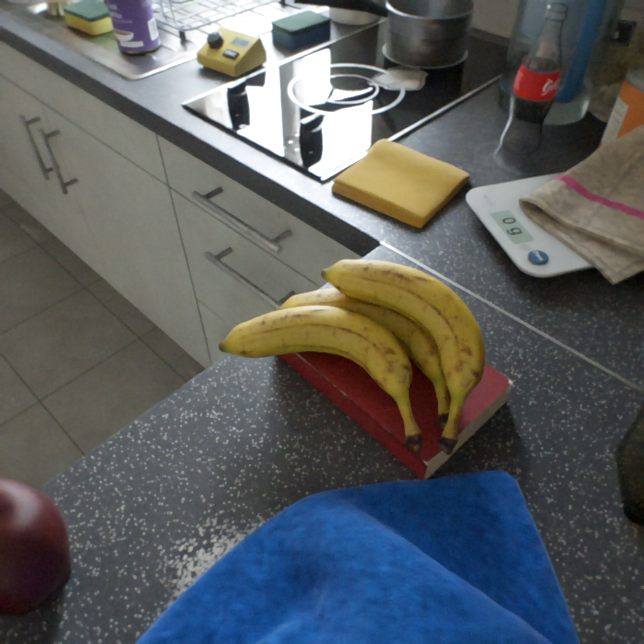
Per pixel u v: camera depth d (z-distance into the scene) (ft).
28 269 6.489
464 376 1.344
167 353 5.603
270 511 1.355
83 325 5.876
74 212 5.104
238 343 1.472
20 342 5.722
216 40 2.993
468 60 3.088
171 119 2.702
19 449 4.876
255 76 2.975
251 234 2.684
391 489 1.364
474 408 1.450
